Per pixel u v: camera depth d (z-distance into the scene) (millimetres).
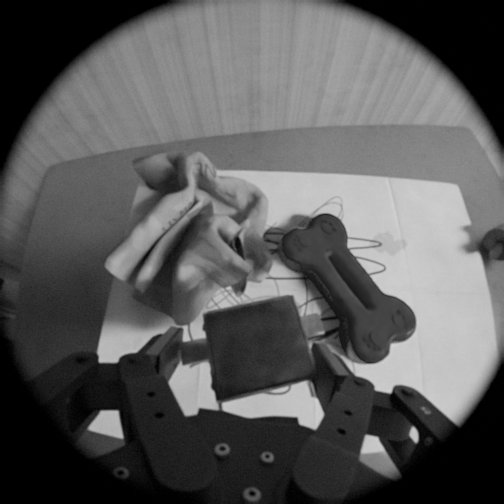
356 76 255
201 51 213
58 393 57
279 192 276
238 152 300
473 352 206
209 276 206
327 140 308
